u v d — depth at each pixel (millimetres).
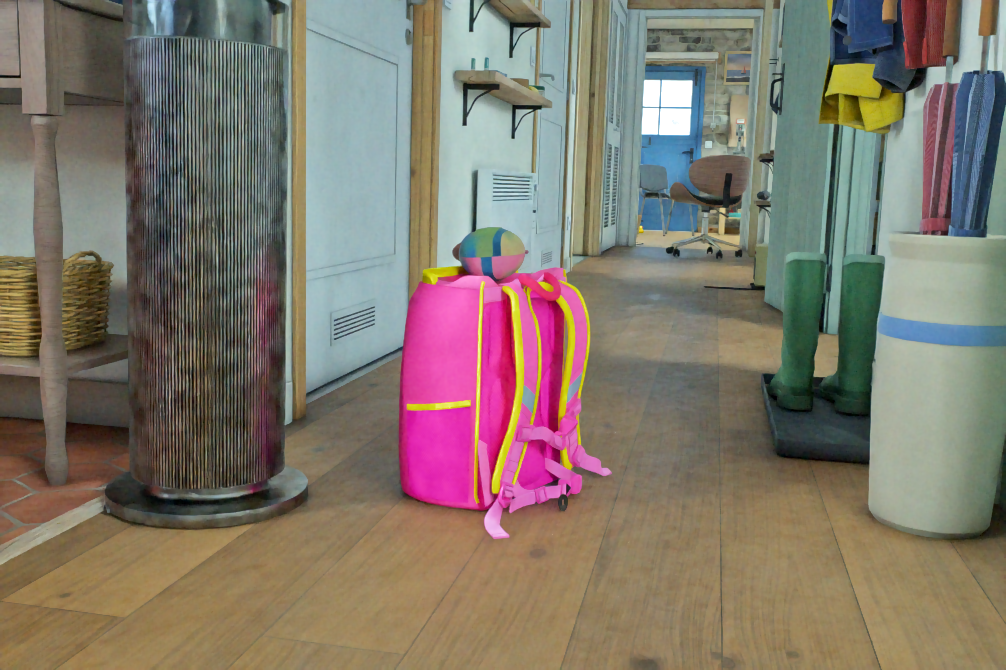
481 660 1078
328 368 2483
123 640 1099
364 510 1559
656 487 1725
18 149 1996
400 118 2922
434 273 1650
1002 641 1163
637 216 8987
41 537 1396
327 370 2477
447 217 3275
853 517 1596
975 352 1451
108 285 1871
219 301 1450
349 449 1910
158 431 1473
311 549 1387
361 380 2577
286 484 1610
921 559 1419
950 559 1423
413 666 1060
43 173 1559
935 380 1468
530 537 1461
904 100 2423
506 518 1541
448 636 1133
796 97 4150
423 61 3000
